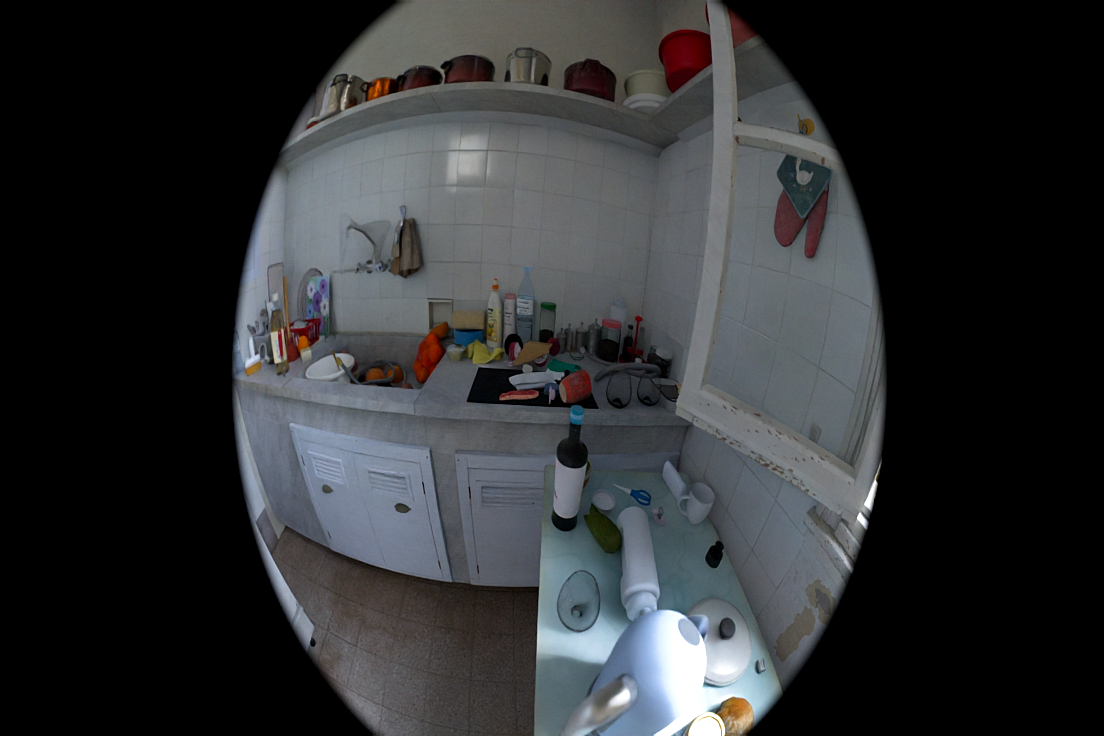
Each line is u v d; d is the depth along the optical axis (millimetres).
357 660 656
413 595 1057
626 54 978
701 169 842
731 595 494
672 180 1066
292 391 656
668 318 1151
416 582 1122
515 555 1036
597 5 852
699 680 201
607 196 1221
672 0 732
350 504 859
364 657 688
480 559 1021
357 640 735
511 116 1015
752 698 261
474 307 1299
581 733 194
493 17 825
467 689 766
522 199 1175
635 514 619
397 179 1032
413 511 903
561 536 655
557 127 1078
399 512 870
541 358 1102
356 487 838
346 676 560
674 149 1019
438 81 801
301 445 745
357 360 1212
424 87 735
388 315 1232
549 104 916
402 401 753
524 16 848
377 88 687
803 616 330
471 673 831
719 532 731
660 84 780
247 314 670
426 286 1227
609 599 516
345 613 807
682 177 981
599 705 200
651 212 1270
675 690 194
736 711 228
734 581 526
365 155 944
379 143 945
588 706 202
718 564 569
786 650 342
